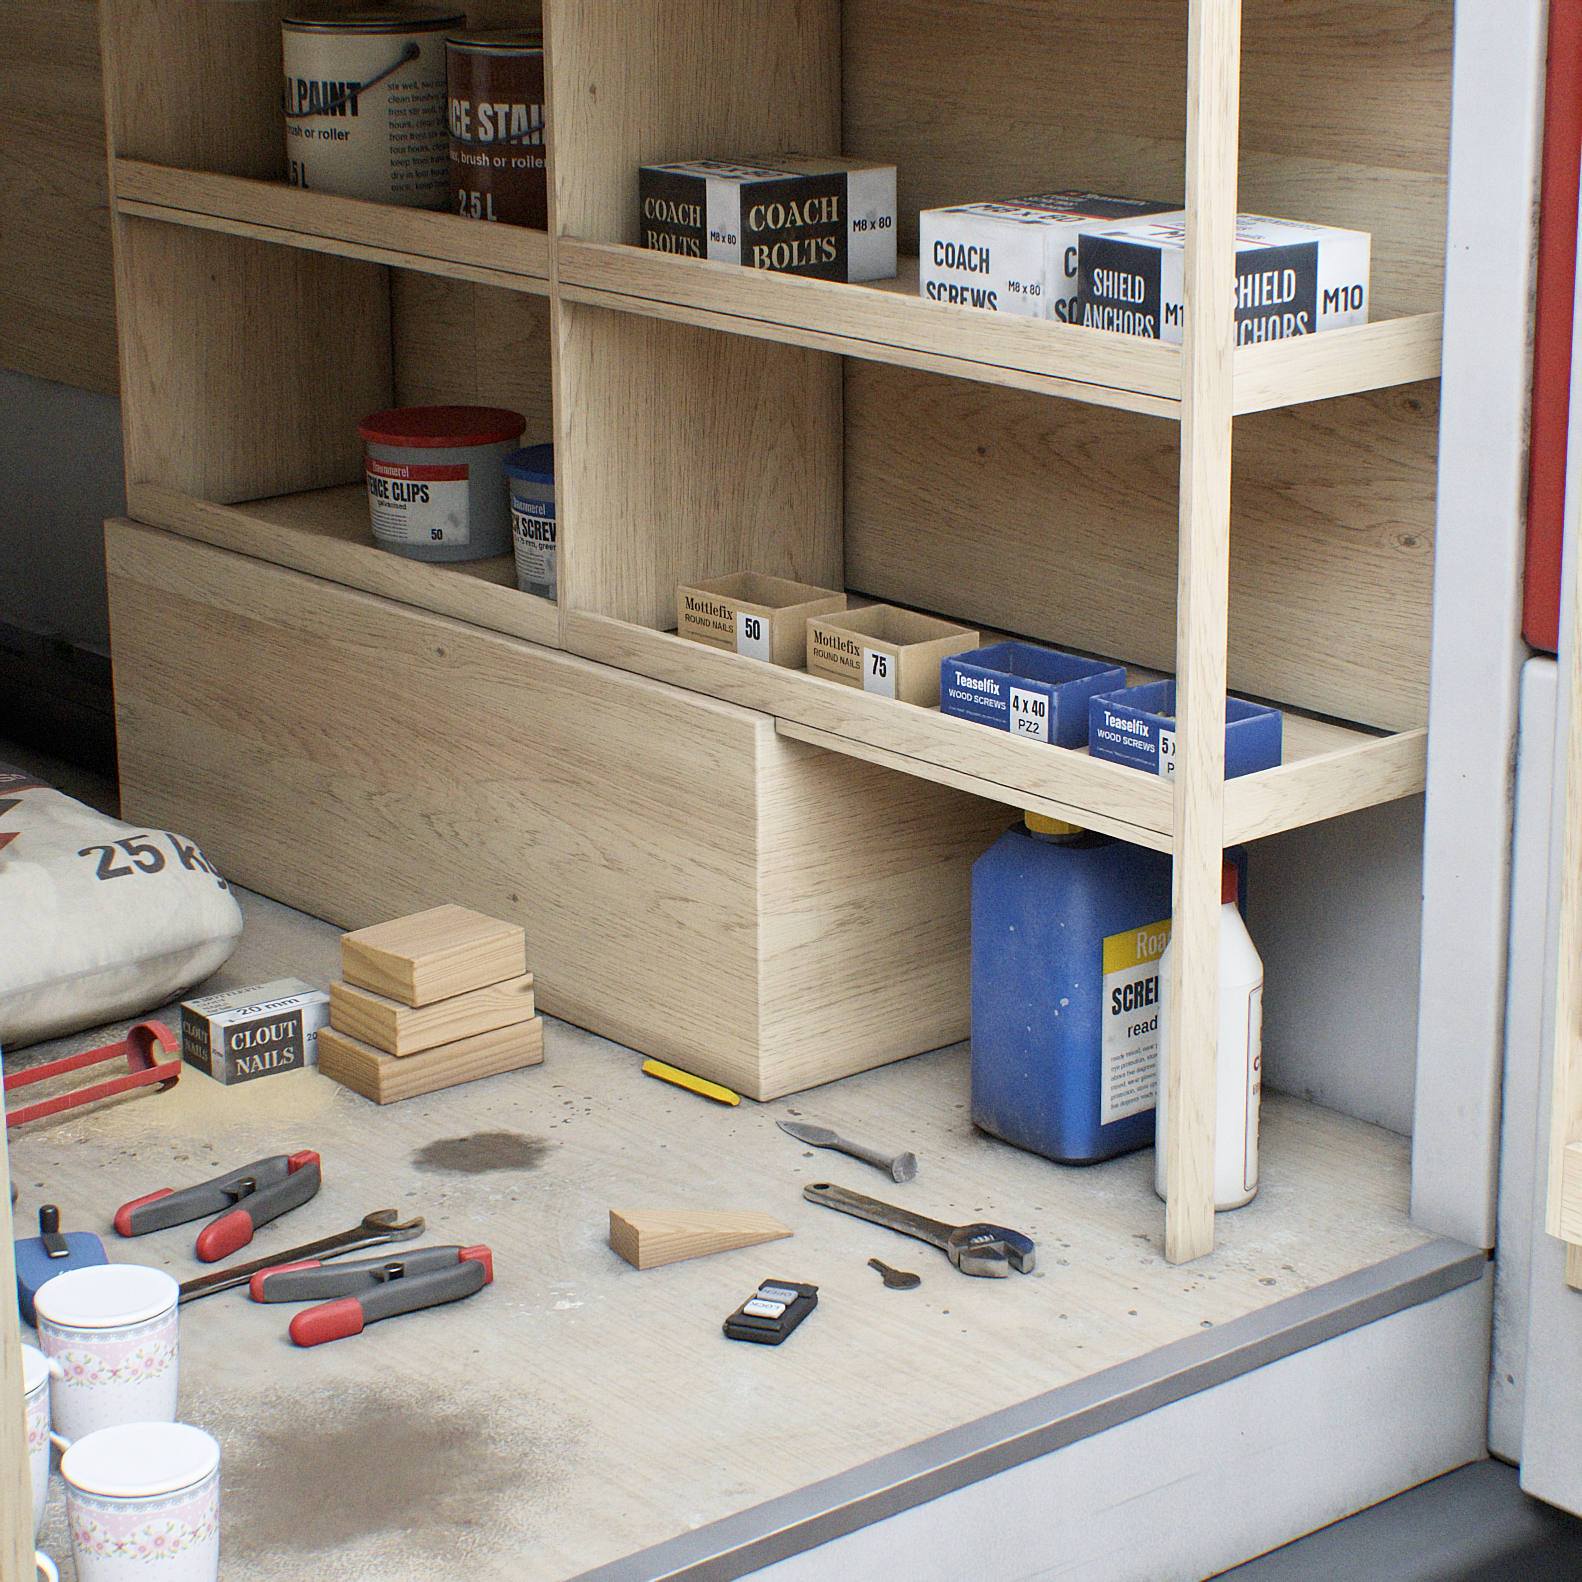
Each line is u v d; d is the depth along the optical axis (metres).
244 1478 2.397
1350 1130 2.933
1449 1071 2.708
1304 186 2.808
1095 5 2.932
